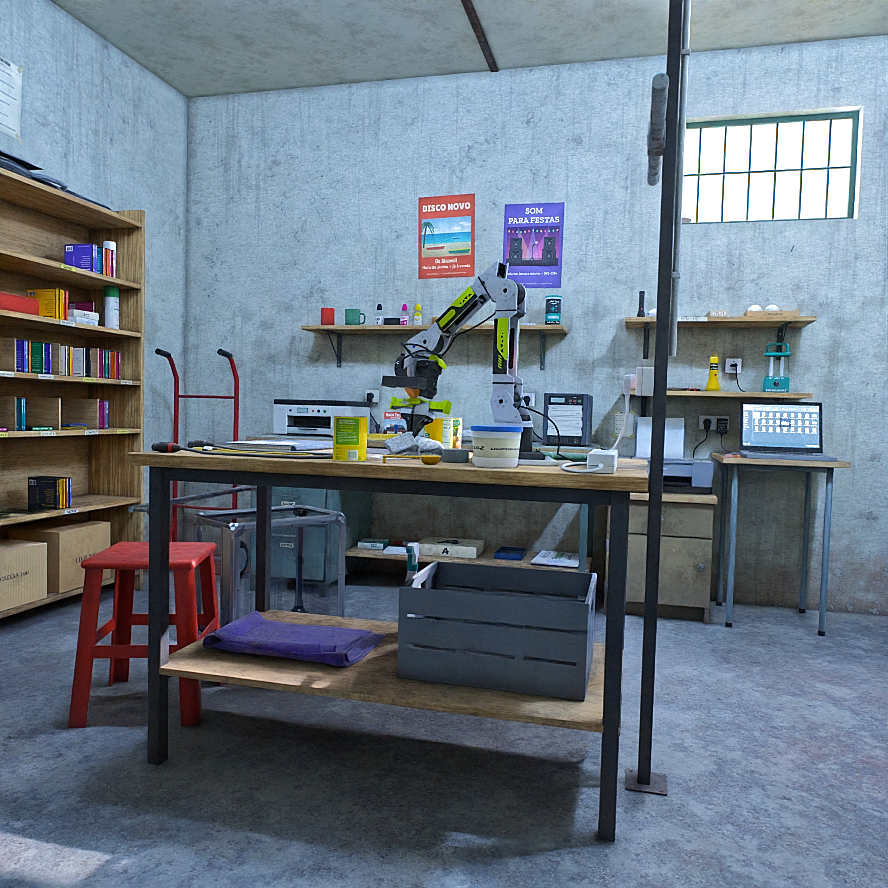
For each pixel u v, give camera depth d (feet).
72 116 10.743
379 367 12.698
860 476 10.889
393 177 12.493
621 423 11.706
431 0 9.998
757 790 5.648
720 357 11.307
